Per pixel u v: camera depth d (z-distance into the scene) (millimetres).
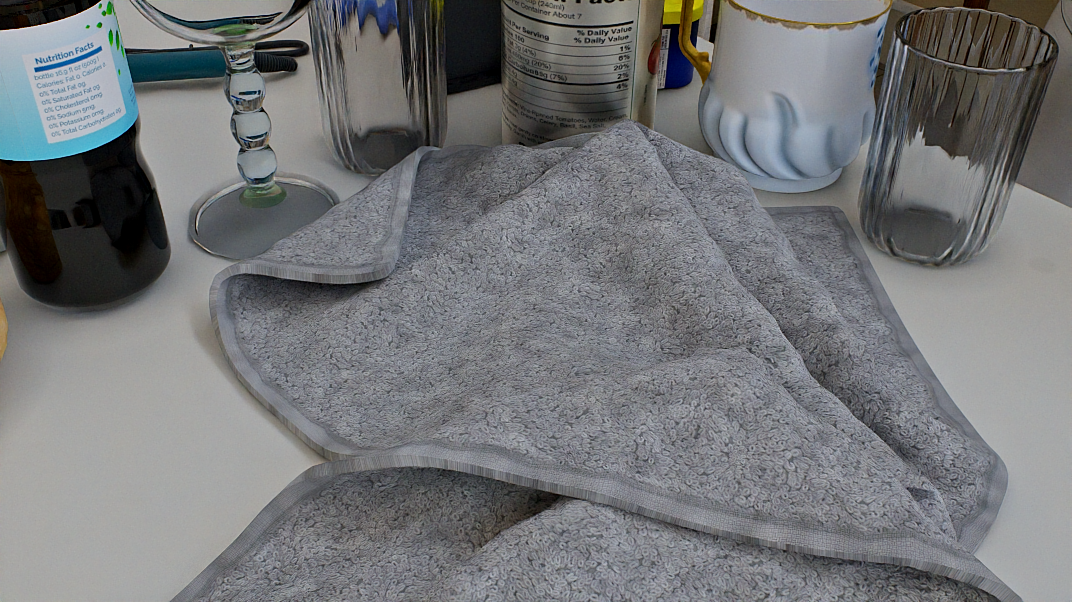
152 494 365
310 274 431
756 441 311
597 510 302
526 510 325
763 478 305
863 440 359
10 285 460
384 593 304
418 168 523
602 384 337
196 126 578
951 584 293
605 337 415
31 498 363
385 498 334
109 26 392
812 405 371
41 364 419
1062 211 521
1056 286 471
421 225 493
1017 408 407
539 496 327
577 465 310
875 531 288
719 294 403
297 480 330
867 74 498
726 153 530
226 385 411
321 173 540
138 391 407
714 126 527
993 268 481
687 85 627
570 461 311
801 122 498
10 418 394
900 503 294
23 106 379
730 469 308
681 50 558
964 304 459
